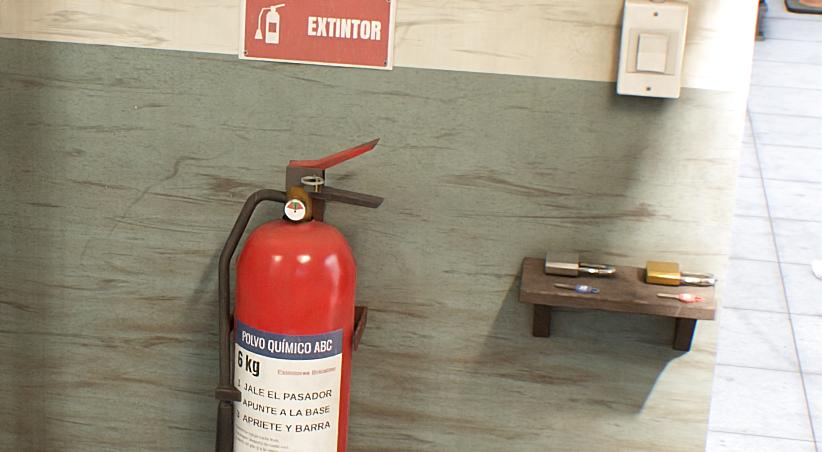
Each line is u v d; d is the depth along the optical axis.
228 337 2.586
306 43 2.574
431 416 2.697
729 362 4.789
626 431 2.643
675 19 2.431
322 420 2.568
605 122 2.523
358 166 2.612
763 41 7.997
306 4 2.558
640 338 2.599
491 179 2.578
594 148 2.536
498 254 2.607
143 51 2.628
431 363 2.673
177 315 2.733
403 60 2.555
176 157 2.663
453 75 2.547
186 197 2.677
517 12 2.505
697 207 2.531
